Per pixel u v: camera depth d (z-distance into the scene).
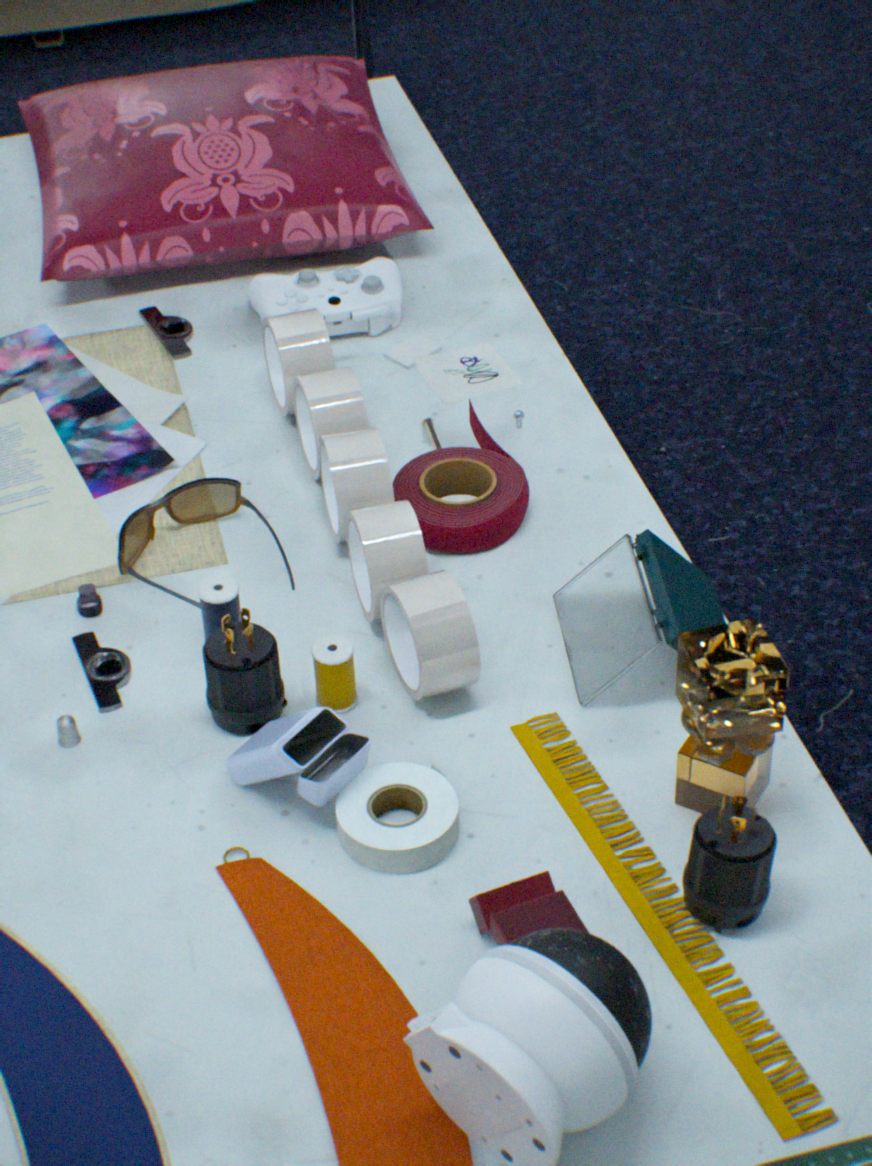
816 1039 1.400
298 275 2.064
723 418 3.294
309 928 1.480
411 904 1.502
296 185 2.143
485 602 1.758
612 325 3.510
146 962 1.468
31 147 2.406
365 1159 1.331
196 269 2.187
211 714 1.662
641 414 3.309
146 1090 1.383
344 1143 1.341
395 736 1.637
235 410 1.986
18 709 1.673
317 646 1.636
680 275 3.627
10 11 4.297
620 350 3.451
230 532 1.842
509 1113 1.276
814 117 4.061
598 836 1.545
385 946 1.473
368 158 2.190
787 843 1.537
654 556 1.689
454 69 4.265
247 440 1.948
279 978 1.448
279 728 1.582
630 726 1.638
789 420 3.285
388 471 1.768
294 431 1.957
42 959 1.466
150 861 1.542
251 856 1.543
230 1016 1.429
